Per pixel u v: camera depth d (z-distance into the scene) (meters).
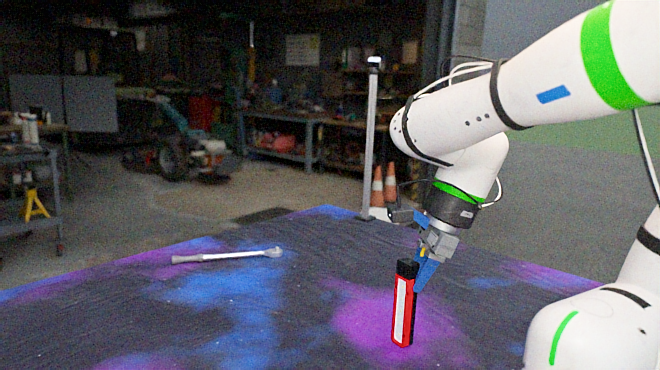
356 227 1.674
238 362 0.878
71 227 4.150
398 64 6.100
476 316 1.082
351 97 6.853
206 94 7.883
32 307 1.046
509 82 0.601
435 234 0.882
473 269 1.346
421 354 0.926
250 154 7.327
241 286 1.186
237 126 7.832
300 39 7.317
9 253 3.541
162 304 1.081
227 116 7.962
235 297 1.128
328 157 6.541
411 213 0.871
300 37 7.310
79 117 6.358
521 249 4.045
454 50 4.834
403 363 0.895
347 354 0.916
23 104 6.234
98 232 4.053
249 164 7.198
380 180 5.079
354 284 1.222
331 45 6.944
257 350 0.918
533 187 6.403
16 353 0.880
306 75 6.734
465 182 0.839
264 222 1.690
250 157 7.280
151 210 4.725
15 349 0.892
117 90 7.418
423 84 5.116
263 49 7.914
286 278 1.241
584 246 4.179
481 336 0.999
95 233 4.026
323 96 7.204
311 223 1.699
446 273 1.312
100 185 5.618
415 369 0.878
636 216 5.191
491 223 4.739
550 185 6.566
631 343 0.548
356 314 1.070
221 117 7.978
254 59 7.821
